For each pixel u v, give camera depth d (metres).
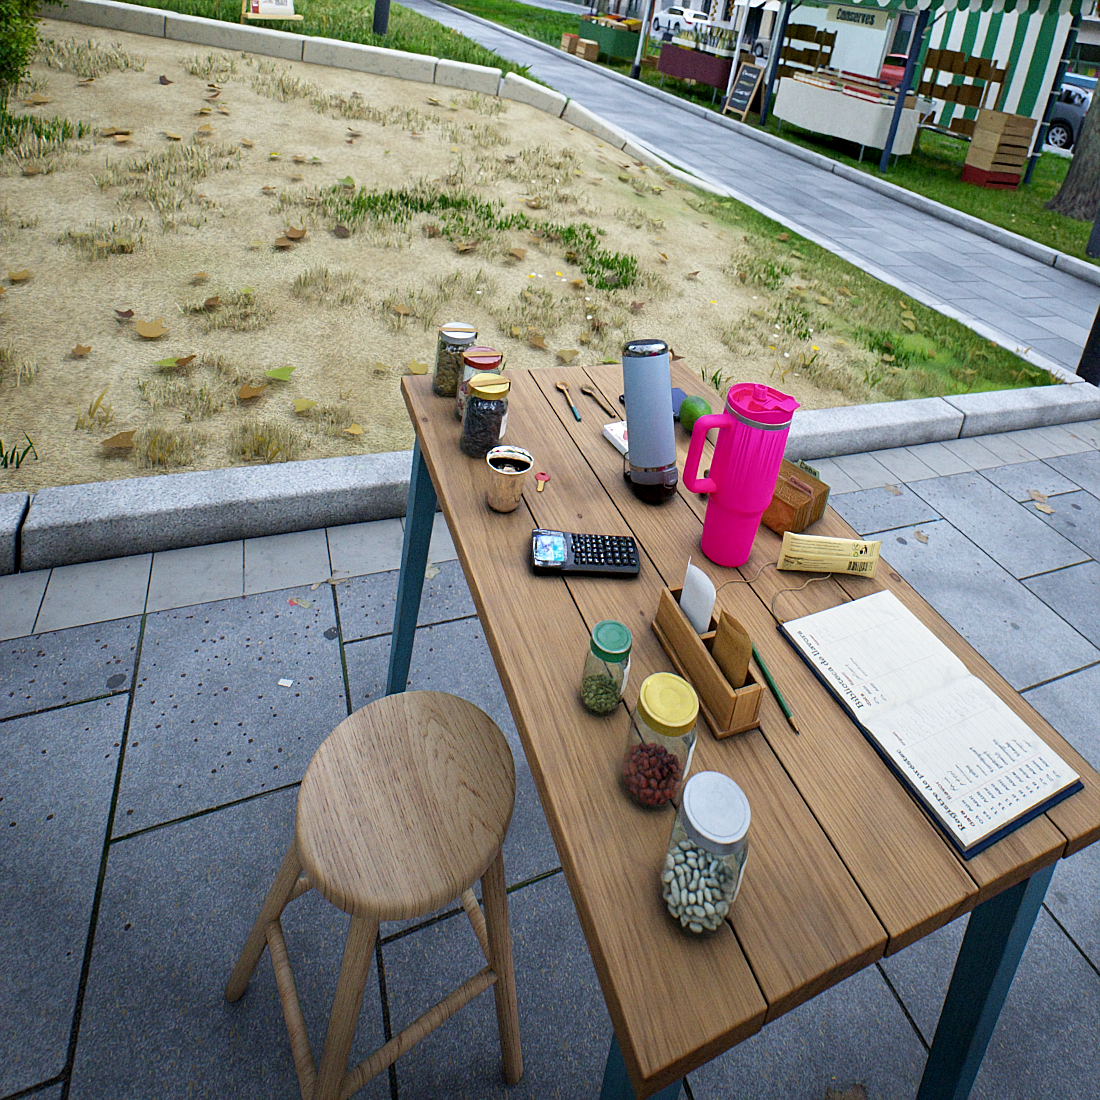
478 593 1.033
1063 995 1.395
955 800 0.865
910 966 1.386
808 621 1.081
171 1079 1.096
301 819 1.009
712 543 1.173
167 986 1.183
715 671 0.908
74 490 1.930
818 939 0.718
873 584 1.195
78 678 1.601
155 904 1.272
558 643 0.977
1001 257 6.656
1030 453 3.305
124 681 1.610
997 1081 1.264
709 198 5.876
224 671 1.668
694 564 1.164
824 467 2.897
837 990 1.331
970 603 2.321
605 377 1.682
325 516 2.119
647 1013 0.644
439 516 2.253
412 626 1.614
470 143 4.796
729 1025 0.648
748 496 1.130
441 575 2.040
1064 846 0.859
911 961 1.394
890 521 2.647
